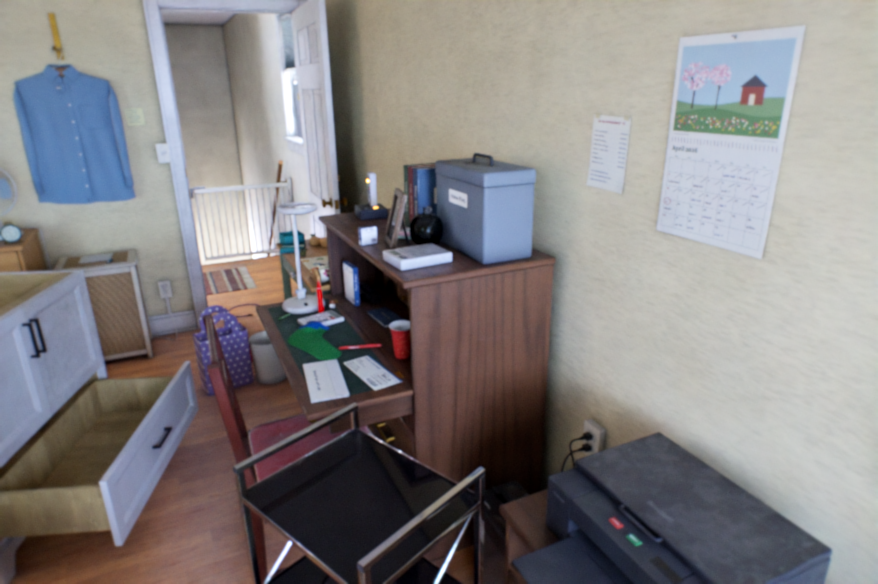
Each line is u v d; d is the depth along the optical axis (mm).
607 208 1551
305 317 2164
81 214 3501
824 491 1117
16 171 3300
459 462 1834
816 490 1132
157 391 2658
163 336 3876
